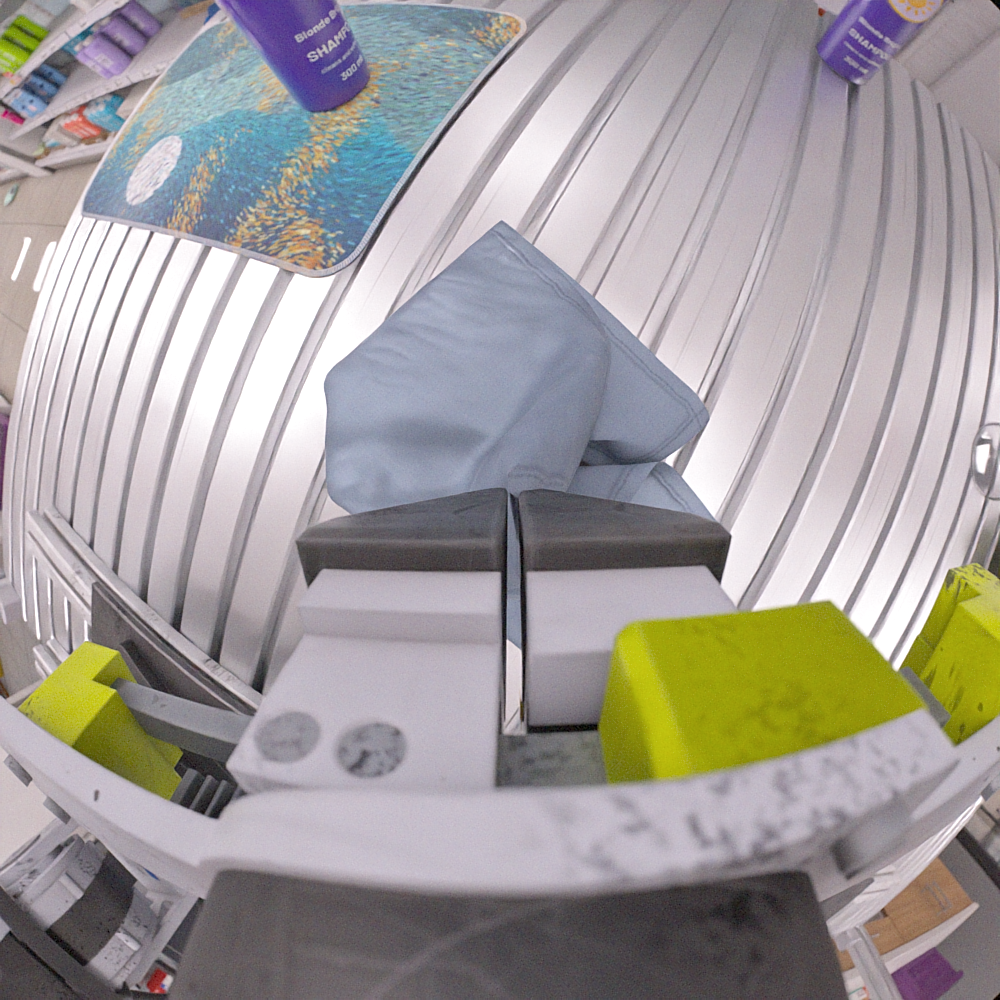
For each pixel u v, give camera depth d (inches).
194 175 6.45
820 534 6.49
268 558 7.51
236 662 7.99
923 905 13.35
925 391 5.77
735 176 5.67
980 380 5.42
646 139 5.75
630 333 6.34
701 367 6.34
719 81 5.22
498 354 6.14
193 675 6.60
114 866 3.58
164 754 2.14
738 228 5.86
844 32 2.98
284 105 6.06
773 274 5.92
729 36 4.81
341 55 4.64
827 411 6.17
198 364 7.35
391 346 6.19
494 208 6.25
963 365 5.47
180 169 6.45
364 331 6.76
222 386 7.13
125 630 6.63
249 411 7.14
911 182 4.85
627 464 6.48
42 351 7.59
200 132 6.25
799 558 6.60
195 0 13.22
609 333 6.38
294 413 7.07
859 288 5.69
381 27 5.54
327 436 6.48
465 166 6.16
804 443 6.31
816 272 6.19
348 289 6.73
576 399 4.63
